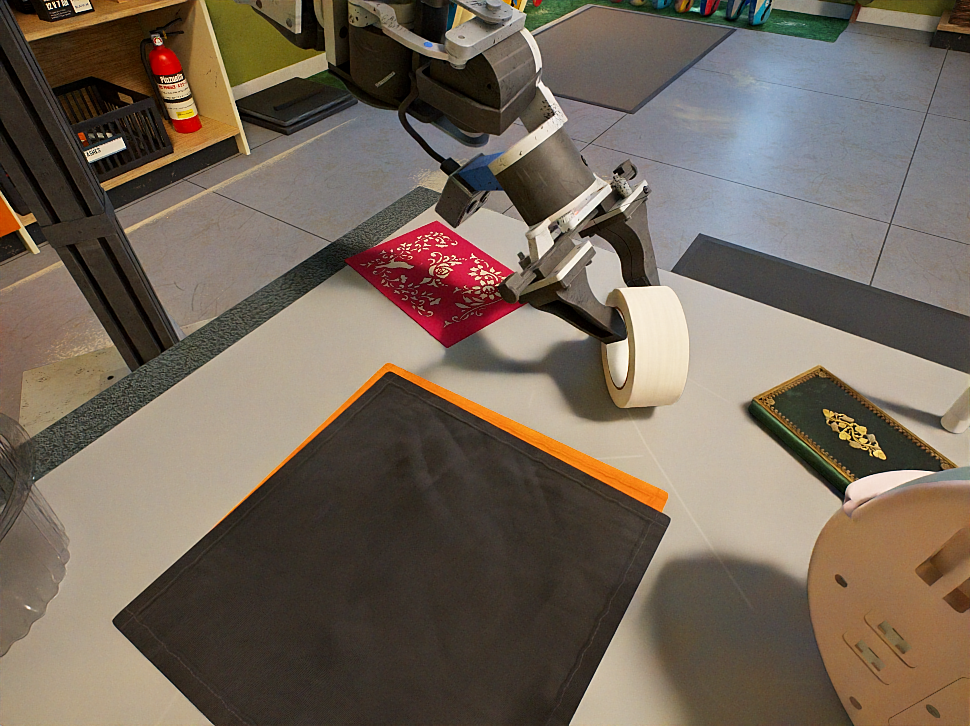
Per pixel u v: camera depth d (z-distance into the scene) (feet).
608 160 8.135
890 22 12.657
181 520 1.211
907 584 0.754
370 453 1.323
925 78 10.402
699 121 9.080
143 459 1.321
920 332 5.536
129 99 8.112
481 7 1.112
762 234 6.781
